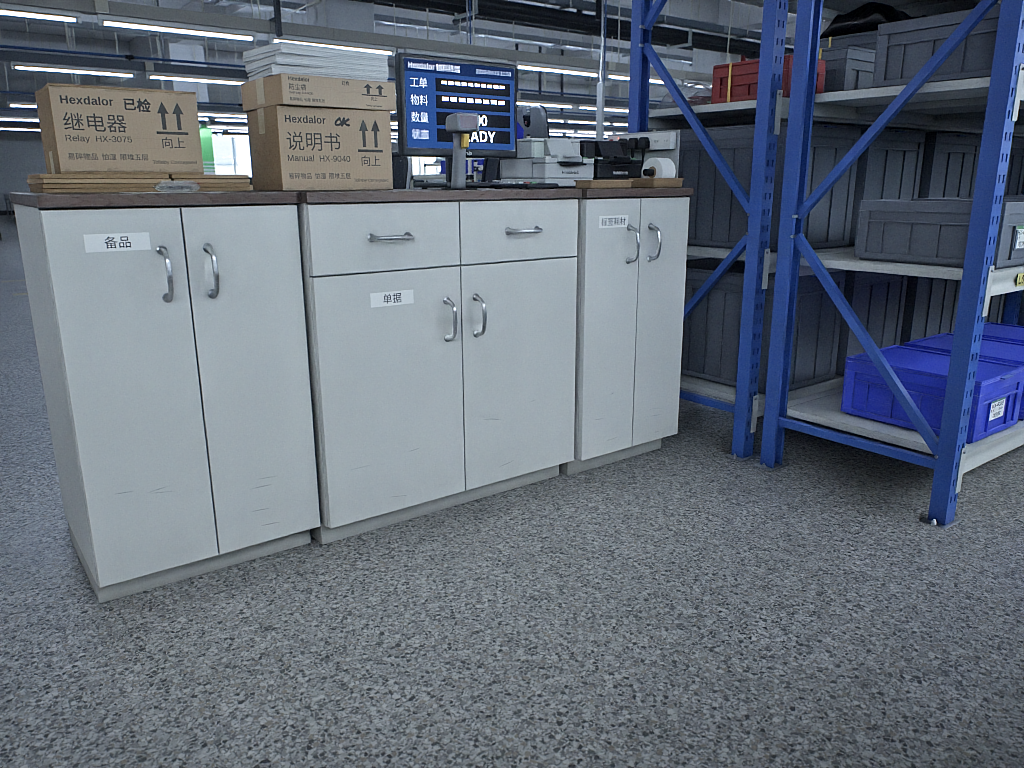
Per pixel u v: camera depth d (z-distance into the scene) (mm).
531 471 2333
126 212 1560
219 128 19254
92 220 1527
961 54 2015
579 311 2320
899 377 2301
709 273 2788
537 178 2380
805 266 2446
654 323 2502
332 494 1939
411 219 1918
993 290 2009
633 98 2778
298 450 1892
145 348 1633
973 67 2004
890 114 2083
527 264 2166
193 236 1646
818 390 2856
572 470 2508
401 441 2031
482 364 2141
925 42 2086
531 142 2368
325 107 1916
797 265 2407
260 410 1813
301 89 1855
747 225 2632
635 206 2346
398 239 1858
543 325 2246
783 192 2358
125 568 1699
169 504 1729
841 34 3034
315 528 2049
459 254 2024
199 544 1789
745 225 2644
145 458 1678
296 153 1896
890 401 2342
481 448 2199
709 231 2768
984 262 1943
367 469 1986
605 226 2287
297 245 1787
